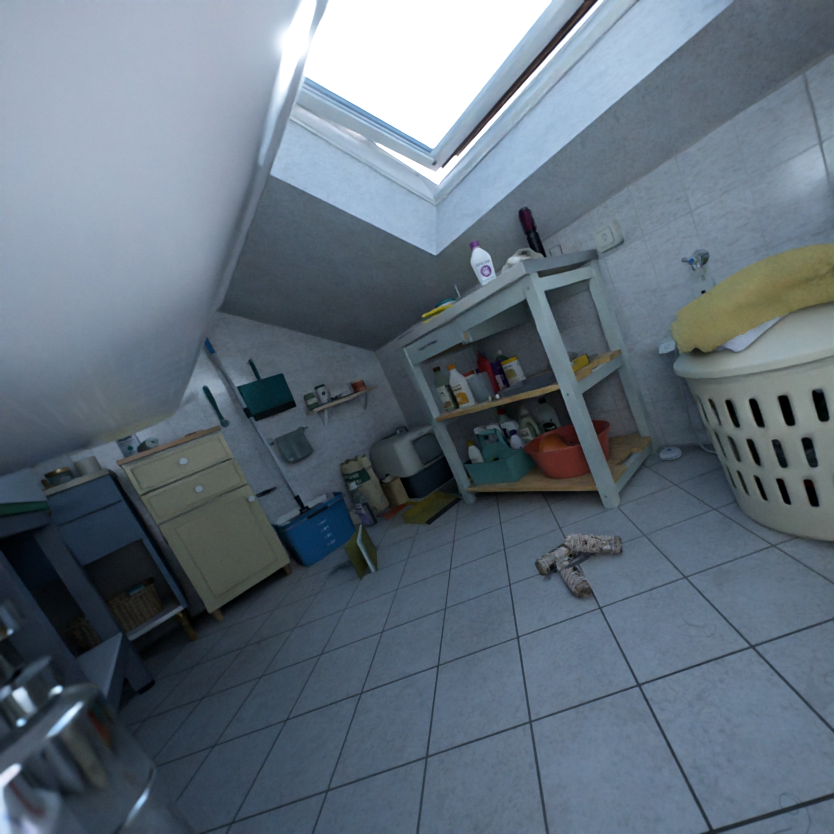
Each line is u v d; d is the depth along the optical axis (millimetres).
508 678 764
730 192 1091
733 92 966
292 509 2191
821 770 457
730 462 877
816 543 778
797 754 479
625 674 673
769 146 1003
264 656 1222
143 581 1662
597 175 1216
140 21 60
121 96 63
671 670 647
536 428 1795
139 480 1523
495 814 548
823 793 438
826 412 773
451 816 568
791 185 1004
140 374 155
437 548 1475
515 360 1580
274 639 1302
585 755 575
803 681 553
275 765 789
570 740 604
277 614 1483
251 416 2014
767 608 685
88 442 230
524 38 1178
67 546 1260
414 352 1627
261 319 2203
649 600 811
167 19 63
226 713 1020
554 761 584
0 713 130
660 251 1267
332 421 2424
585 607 865
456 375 1594
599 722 612
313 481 2292
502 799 563
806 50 874
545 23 1124
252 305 2039
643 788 509
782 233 1052
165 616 1494
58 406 142
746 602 713
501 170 1331
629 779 524
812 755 473
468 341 1420
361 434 2543
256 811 706
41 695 141
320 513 1901
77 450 248
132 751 159
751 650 625
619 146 1114
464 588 1135
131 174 70
